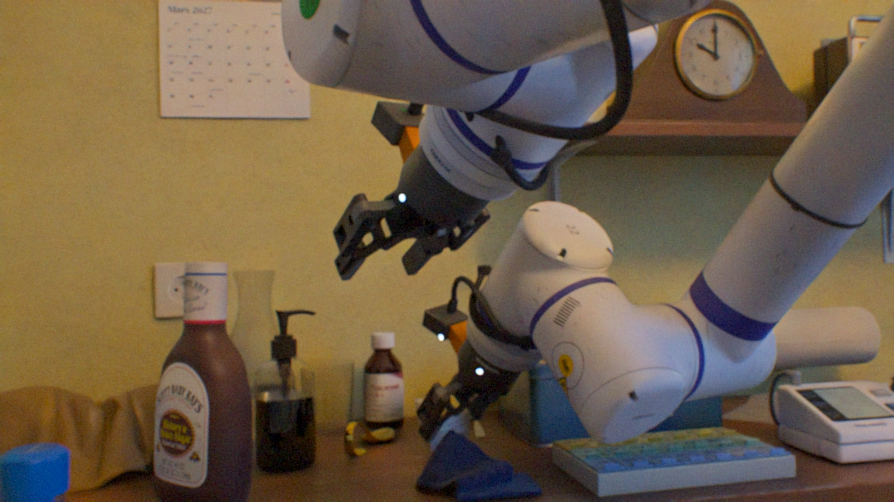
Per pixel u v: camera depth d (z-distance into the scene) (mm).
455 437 774
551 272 717
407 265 724
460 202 582
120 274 1057
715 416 960
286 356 852
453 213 592
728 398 1190
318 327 1106
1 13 1033
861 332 1131
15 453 671
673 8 295
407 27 377
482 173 541
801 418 869
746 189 1235
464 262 1147
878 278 1278
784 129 1027
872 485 750
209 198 1080
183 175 1074
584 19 312
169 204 1070
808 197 624
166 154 1070
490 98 461
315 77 412
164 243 1068
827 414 840
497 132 514
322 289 1108
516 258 741
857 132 588
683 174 1215
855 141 590
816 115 624
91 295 1050
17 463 661
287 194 1100
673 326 700
